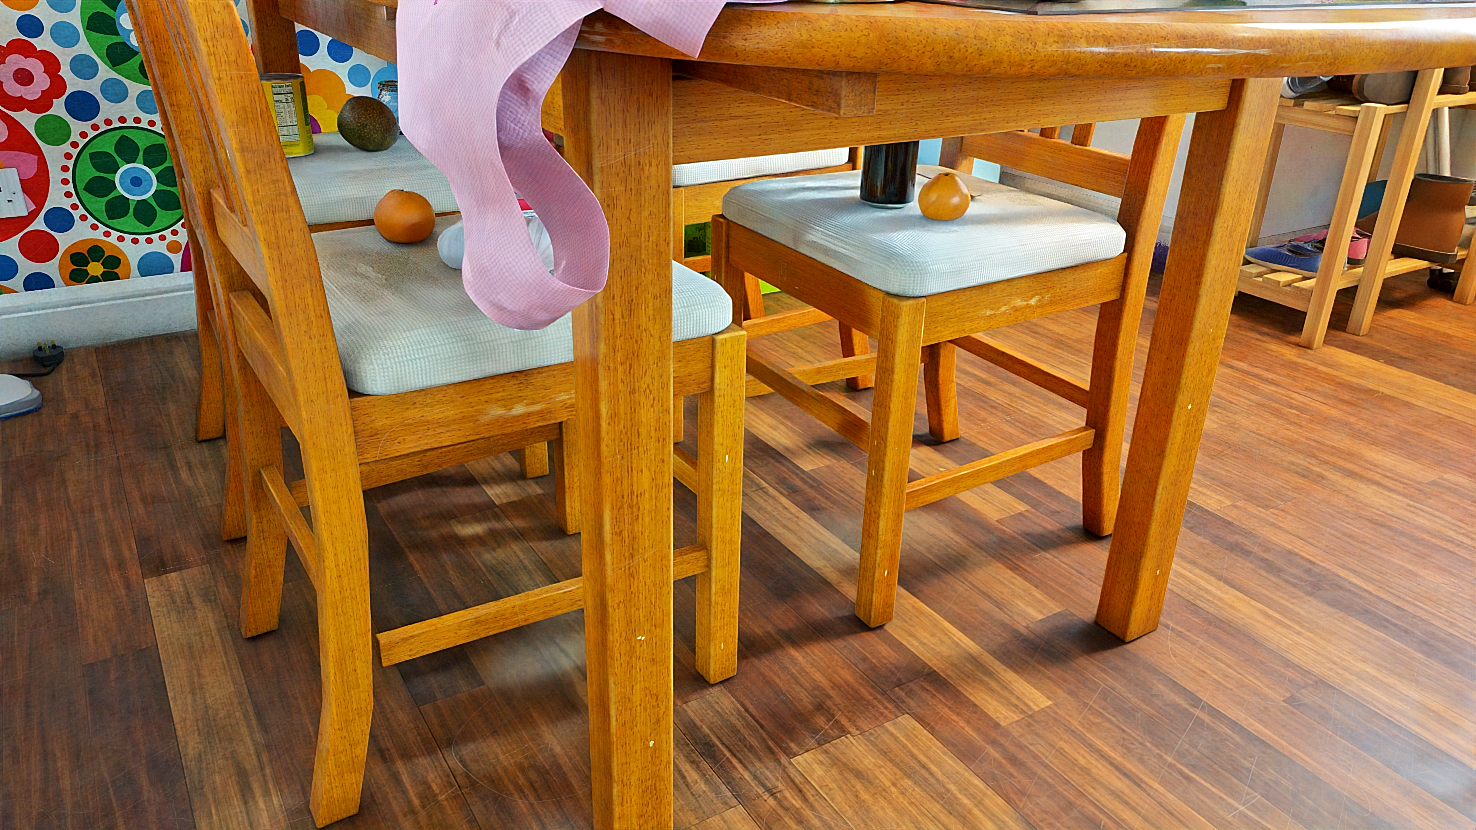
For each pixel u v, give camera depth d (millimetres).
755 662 1250
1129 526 1258
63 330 2056
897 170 1260
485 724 1144
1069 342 2236
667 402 803
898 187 1269
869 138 831
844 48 507
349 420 873
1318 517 1594
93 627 1279
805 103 602
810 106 598
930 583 1409
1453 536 1553
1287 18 558
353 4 1283
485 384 933
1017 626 1327
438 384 903
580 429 819
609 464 796
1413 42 557
